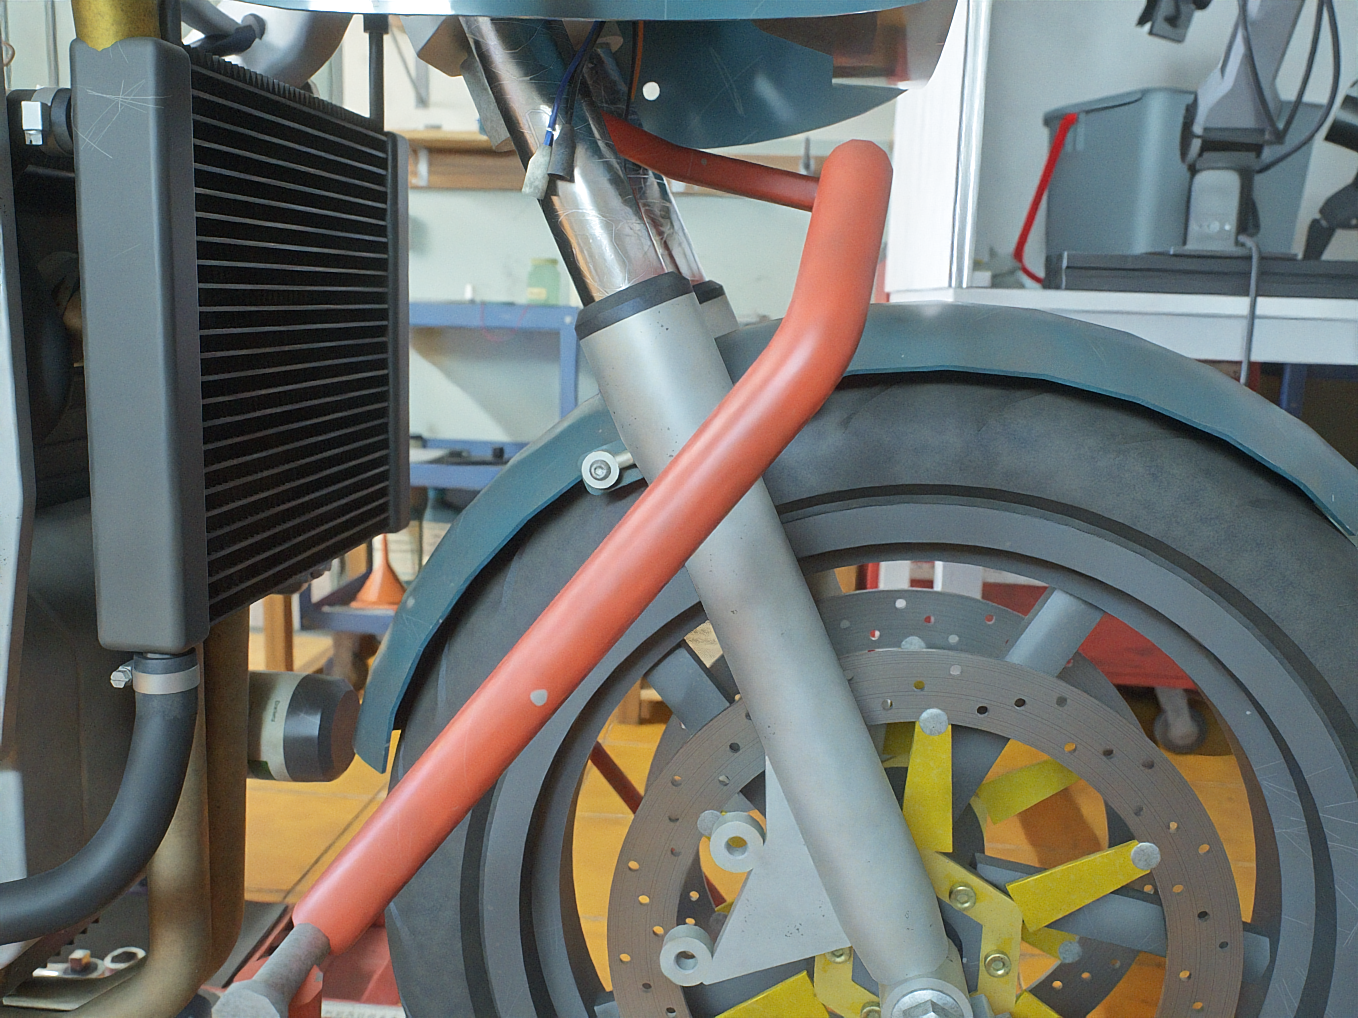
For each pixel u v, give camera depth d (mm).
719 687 679
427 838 430
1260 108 1241
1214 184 1260
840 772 551
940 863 615
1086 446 581
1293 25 1162
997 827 2036
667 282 528
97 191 509
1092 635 2324
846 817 553
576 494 632
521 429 2860
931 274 1435
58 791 602
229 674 704
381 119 772
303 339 672
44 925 537
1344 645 581
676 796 624
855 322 393
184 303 527
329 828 1952
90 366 523
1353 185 1453
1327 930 627
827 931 585
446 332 2841
